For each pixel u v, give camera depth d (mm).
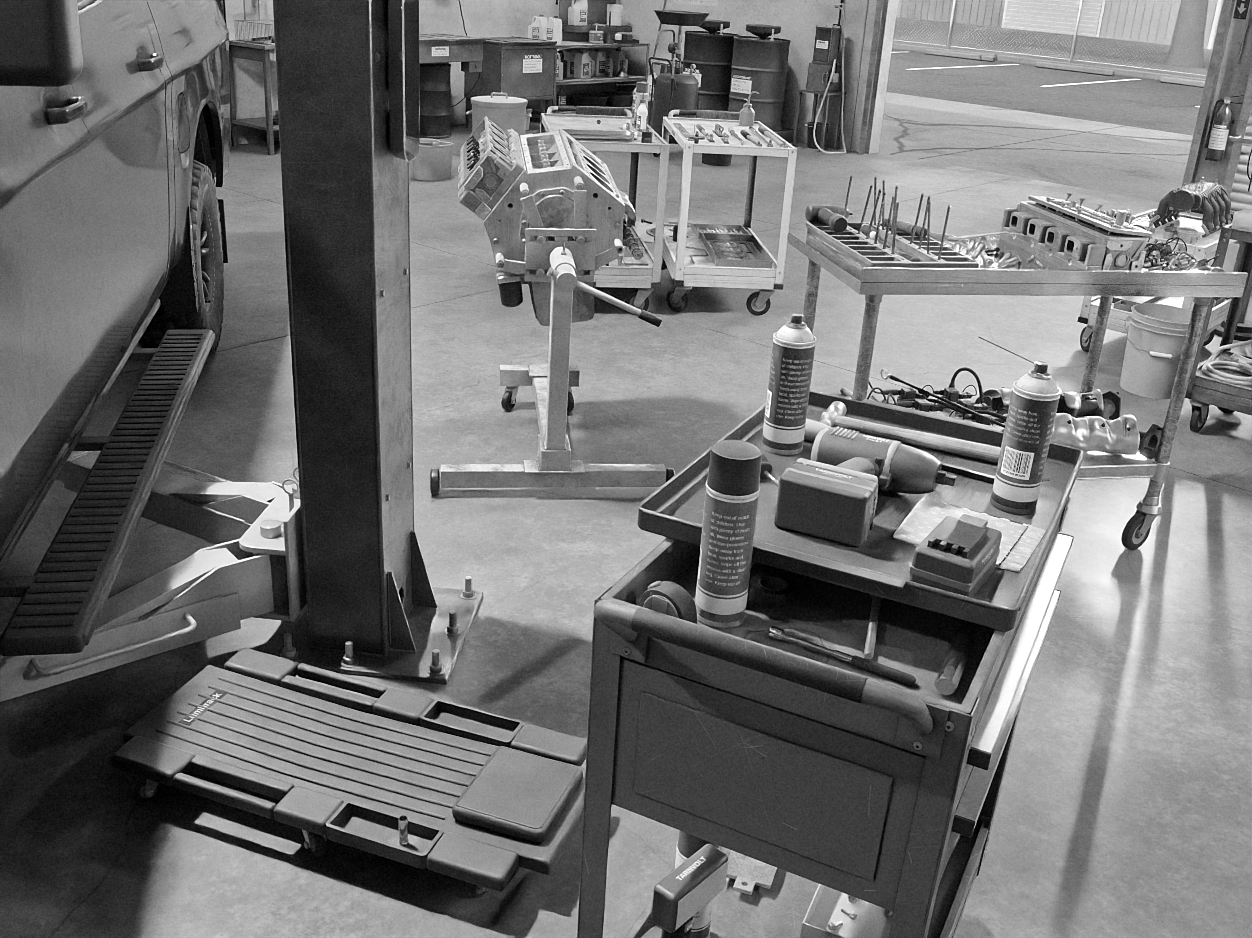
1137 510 3785
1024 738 2833
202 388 4707
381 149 2554
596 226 3753
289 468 4045
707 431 4567
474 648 3075
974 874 2101
